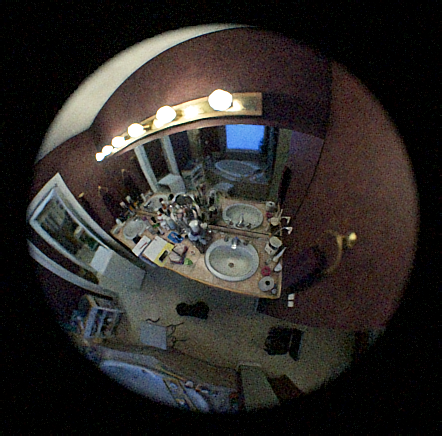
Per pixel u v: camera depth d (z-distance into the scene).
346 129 0.165
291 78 0.169
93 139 0.574
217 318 1.157
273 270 0.869
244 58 0.142
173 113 0.341
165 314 1.160
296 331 0.721
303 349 0.585
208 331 1.019
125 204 1.474
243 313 1.185
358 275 0.138
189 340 0.905
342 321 0.110
